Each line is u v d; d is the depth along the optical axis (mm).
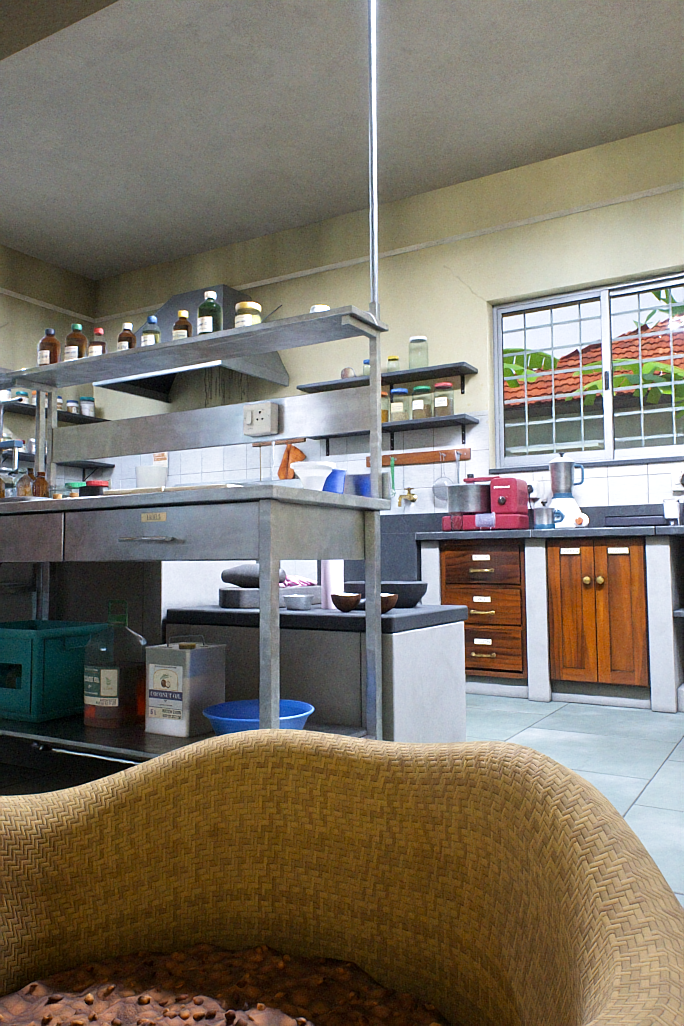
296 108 3994
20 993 315
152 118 4077
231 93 3865
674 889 1637
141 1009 299
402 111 4028
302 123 4130
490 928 286
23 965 328
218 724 1975
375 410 2252
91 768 2626
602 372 4410
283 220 5294
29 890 340
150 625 2717
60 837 353
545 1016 244
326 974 327
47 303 5976
